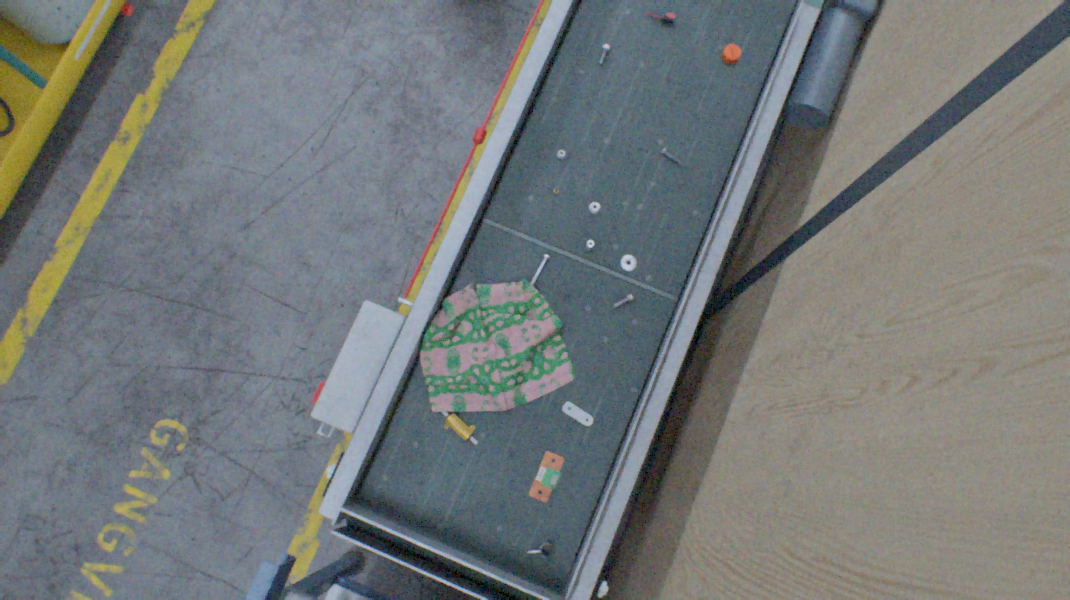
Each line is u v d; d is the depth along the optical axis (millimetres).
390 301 2353
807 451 975
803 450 991
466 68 2489
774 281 1568
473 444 1432
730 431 1415
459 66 2490
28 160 2251
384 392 1441
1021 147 741
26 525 2226
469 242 1568
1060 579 462
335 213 2400
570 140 1539
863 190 1202
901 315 859
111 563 2210
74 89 2311
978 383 642
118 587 2199
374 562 2219
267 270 2365
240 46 2494
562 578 1393
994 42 921
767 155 2449
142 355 2316
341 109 2460
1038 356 575
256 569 2212
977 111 885
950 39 1091
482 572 1307
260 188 2411
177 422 2282
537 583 1396
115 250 2371
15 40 2333
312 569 2214
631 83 1562
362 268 2370
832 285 1163
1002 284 670
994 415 600
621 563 1977
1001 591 509
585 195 1519
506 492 1418
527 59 1562
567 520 1410
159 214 2393
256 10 2516
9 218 2385
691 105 1555
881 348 877
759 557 989
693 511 1442
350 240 2385
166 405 2290
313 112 2457
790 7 1595
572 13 1650
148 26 2502
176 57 2484
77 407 2287
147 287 2352
